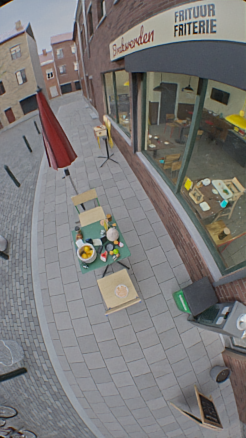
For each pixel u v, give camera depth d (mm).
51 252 2378
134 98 1754
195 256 1768
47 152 1596
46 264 2252
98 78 3288
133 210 2809
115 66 1793
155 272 2153
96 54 2353
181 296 1519
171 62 620
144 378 1214
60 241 2496
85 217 2192
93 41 1964
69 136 5055
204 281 1433
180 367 1270
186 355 1379
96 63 2763
